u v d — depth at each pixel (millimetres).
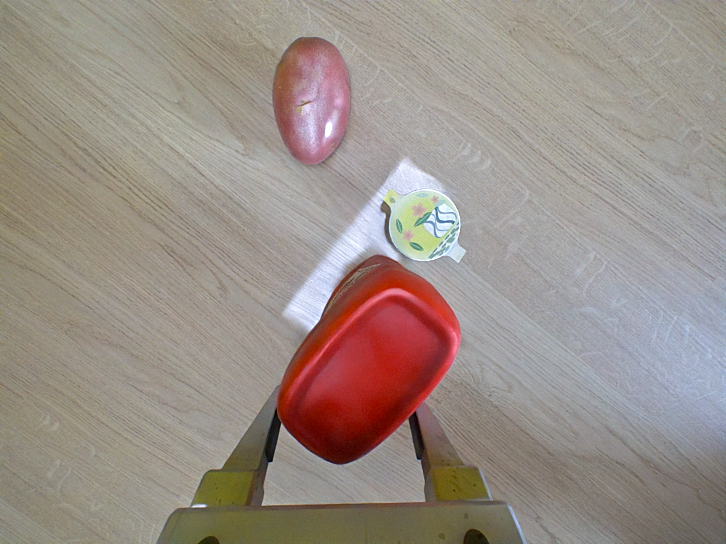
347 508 68
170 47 241
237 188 253
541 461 273
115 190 256
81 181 257
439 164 245
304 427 99
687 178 240
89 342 274
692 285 250
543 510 279
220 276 262
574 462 272
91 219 260
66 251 264
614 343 258
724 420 263
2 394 283
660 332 255
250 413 277
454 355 94
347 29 235
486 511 68
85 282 267
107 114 249
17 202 261
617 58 231
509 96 237
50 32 243
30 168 257
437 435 105
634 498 274
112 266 265
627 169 241
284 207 253
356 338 95
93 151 253
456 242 222
